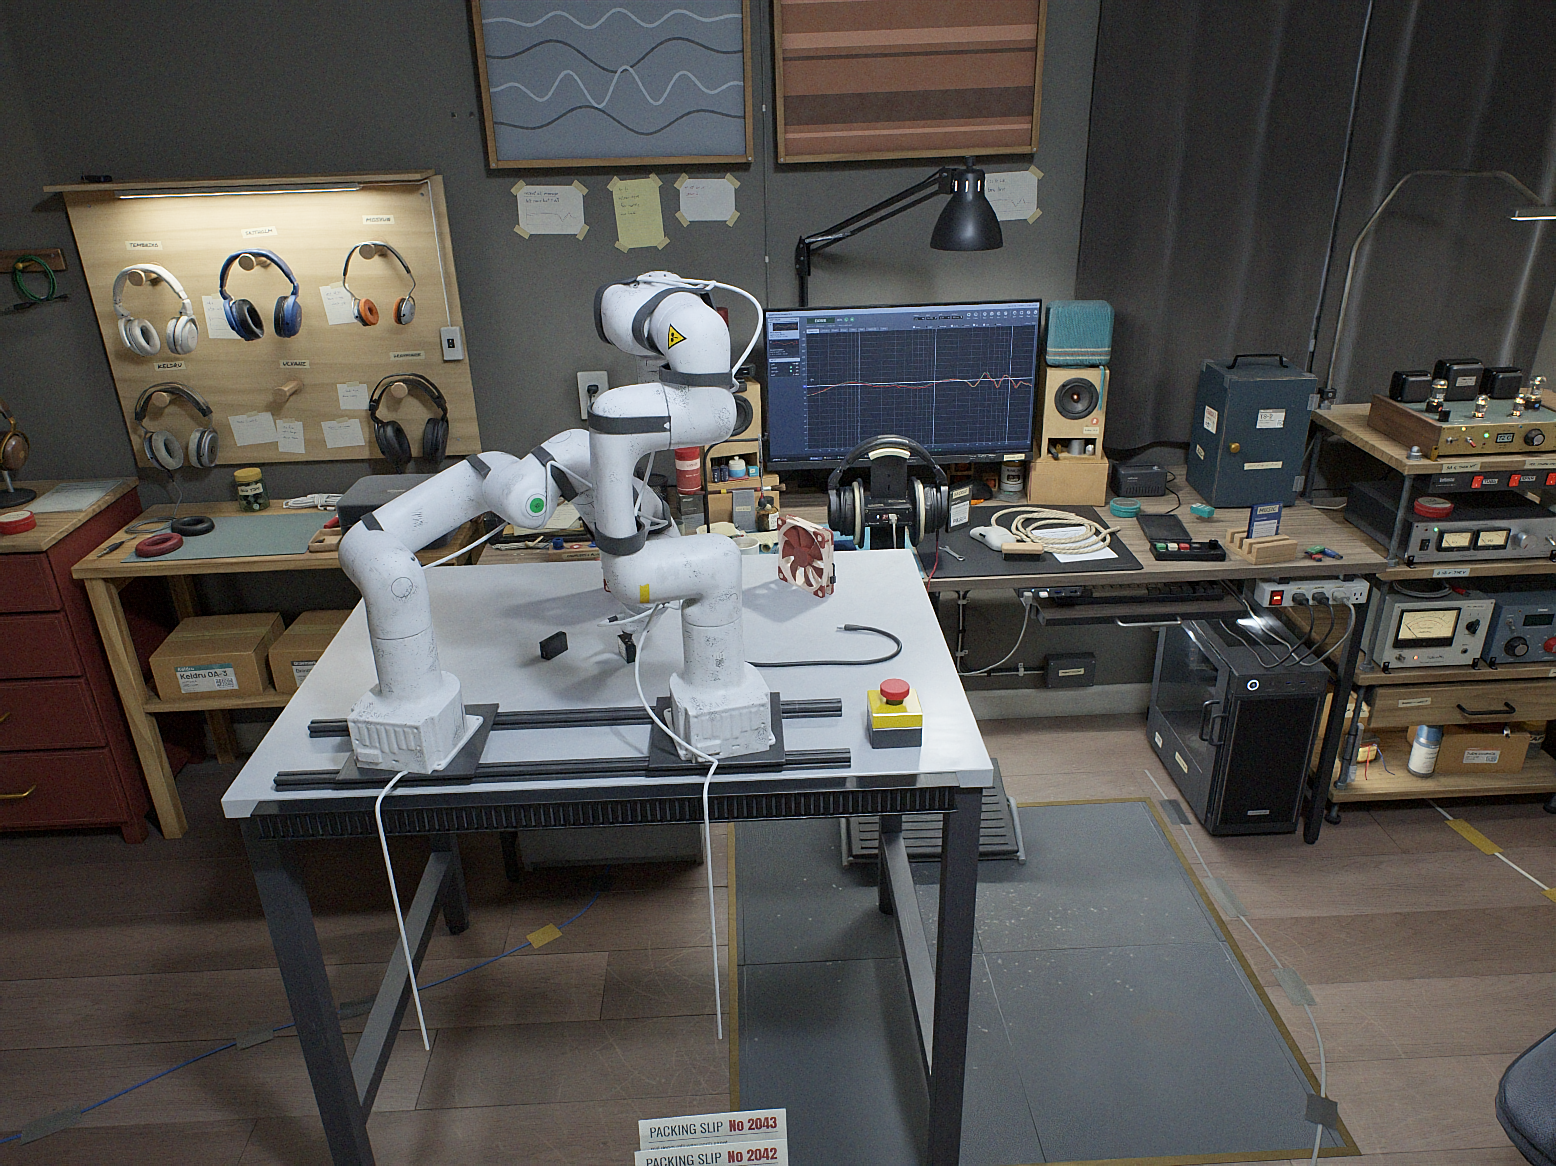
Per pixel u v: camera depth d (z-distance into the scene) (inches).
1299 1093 78.77
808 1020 86.11
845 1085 80.51
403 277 101.73
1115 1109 78.00
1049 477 102.49
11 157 97.46
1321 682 97.34
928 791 57.03
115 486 106.70
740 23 93.22
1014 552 91.64
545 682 67.36
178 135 97.23
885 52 94.37
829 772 57.88
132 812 106.83
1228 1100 78.41
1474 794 104.52
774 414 98.75
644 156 97.26
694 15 92.57
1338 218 101.57
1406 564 94.89
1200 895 97.61
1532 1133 55.19
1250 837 104.70
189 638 105.55
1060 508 102.62
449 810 56.50
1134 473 103.79
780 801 56.87
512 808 56.70
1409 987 87.37
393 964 80.65
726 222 101.92
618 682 67.10
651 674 67.88
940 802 57.19
